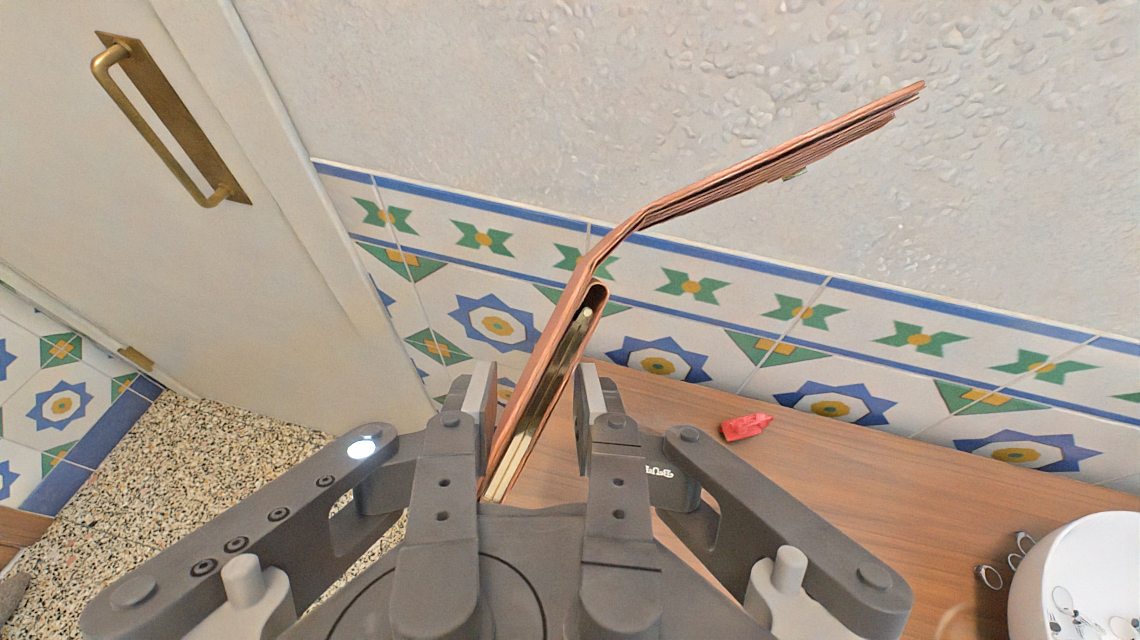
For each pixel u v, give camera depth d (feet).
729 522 0.328
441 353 2.163
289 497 0.295
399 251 1.593
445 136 1.164
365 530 0.354
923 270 1.125
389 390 2.844
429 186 1.302
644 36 0.861
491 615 0.227
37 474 3.488
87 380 3.669
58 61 1.304
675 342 1.607
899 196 0.988
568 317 0.439
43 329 3.311
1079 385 1.282
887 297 1.201
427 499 0.278
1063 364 1.235
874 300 1.221
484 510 0.303
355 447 0.347
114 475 3.887
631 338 1.657
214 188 1.590
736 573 0.328
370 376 2.729
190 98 1.291
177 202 1.737
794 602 0.271
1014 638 1.164
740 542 0.321
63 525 3.656
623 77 0.932
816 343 1.421
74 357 3.546
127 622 0.214
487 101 1.054
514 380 2.198
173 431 4.124
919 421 1.619
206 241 1.921
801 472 1.561
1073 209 0.918
